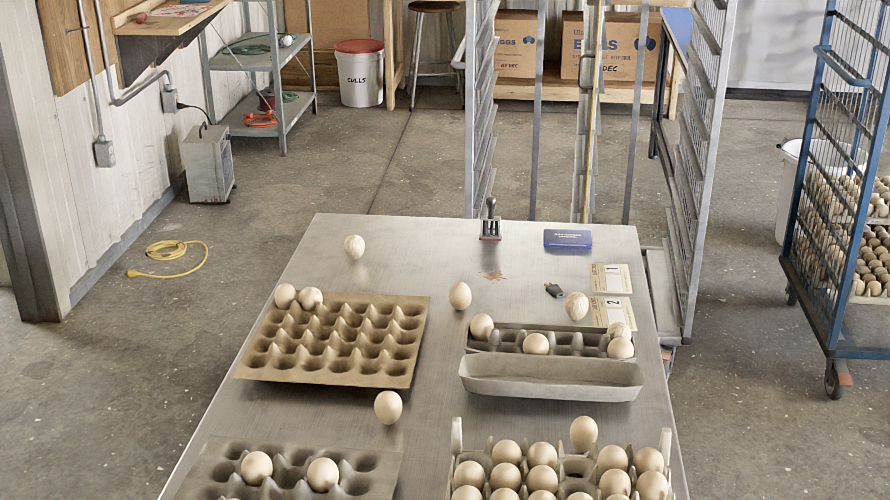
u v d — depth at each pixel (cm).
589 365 148.5
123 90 376.8
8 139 296.0
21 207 307.5
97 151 351.2
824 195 301.0
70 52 324.7
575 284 178.9
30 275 319.5
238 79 523.1
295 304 164.3
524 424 139.0
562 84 532.9
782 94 331.2
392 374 150.1
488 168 301.7
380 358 149.9
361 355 150.6
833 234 282.8
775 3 314.2
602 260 188.2
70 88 326.1
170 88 413.2
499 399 144.8
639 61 309.6
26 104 300.1
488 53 291.9
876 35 293.9
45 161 318.3
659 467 123.1
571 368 148.7
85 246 349.9
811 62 322.0
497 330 154.1
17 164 299.9
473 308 170.6
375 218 207.1
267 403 143.9
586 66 277.8
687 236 283.1
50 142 321.1
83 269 349.1
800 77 324.9
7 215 308.0
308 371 151.1
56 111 324.2
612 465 123.2
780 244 383.4
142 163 399.4
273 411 142.0
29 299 323.4
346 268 185.2
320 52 575.1
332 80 582.9
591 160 262.2
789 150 379.4
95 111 349.8
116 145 372.5
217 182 417.1
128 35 359.0
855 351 275.9
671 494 121.6
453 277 181.6
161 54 396.4
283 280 180.6
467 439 135.8
